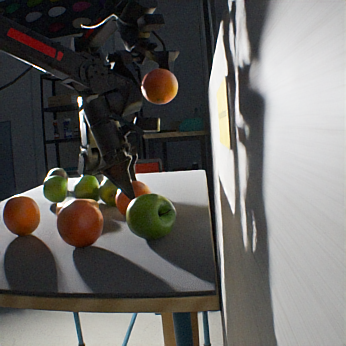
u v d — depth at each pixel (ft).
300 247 0.791
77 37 3.462
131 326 4.583
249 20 1.256
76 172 15.354
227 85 2.541
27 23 16.082
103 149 2.458
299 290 0.800
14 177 17.048
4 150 16.924
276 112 0.971
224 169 3.667
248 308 1.942
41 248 1.970
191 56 16.047
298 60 0.696
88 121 2.466
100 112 2.426
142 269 1.607
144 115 16.446
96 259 1.766
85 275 1.559
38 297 1.379
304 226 0.752
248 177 1.716
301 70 0.684
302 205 0.763
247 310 1.998
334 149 0.543
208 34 8.499
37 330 5.842
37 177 16.997
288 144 0.861
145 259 1.736
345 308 0.498
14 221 2.132
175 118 16.400
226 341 4.821
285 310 0.956
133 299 1.358
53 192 3.214
